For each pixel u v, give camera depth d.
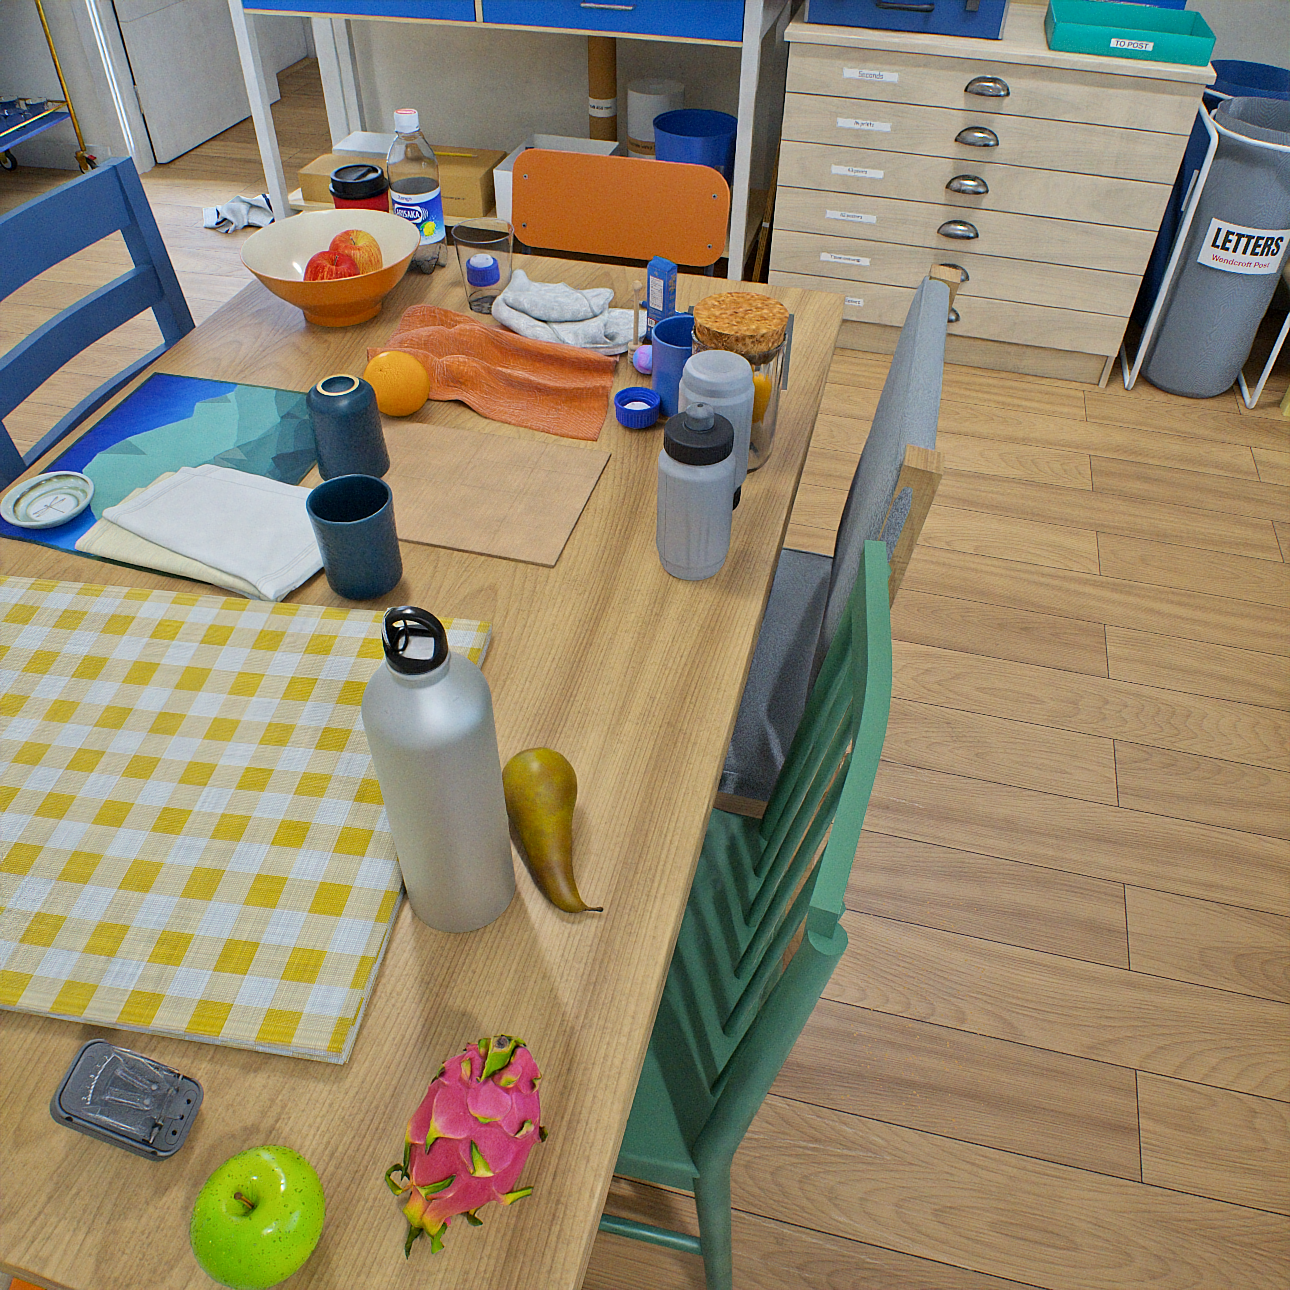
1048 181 2.485
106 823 0.817
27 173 3.917
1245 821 1.772
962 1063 1.466
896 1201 1.332
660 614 1.016
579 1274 0.614
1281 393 2.813
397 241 1.472
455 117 3.459
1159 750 1.887
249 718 0.898
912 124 2.479
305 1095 0.677
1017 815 1.780
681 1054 1.005
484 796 0.680
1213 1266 1.272
